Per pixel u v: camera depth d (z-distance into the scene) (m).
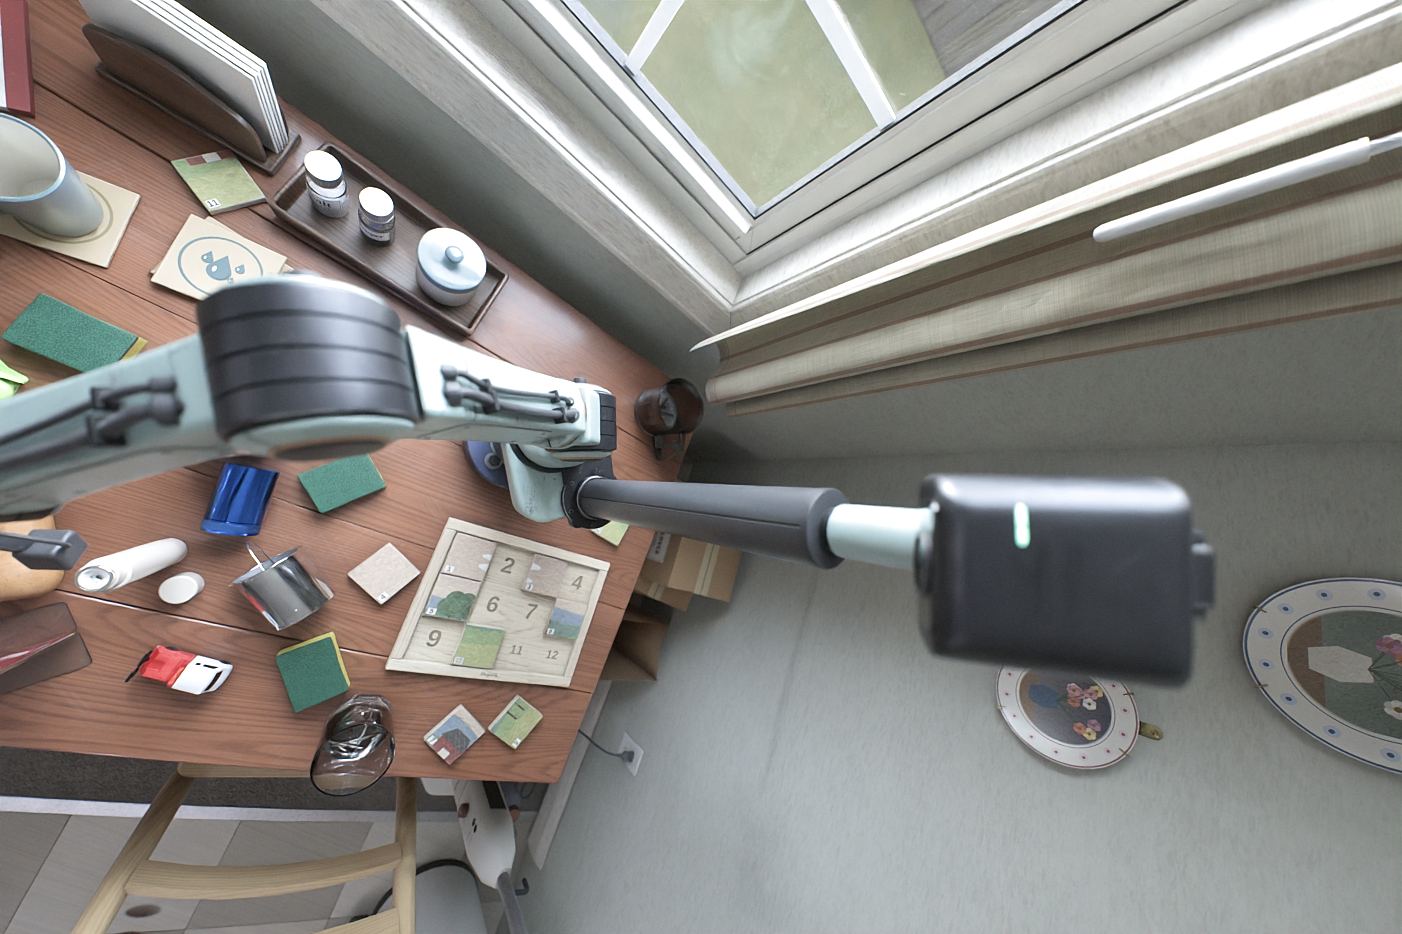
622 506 0.446
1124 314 0.312
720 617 1.216
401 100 0.562
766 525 0.275
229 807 0.967
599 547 0.782
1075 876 0.526
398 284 0.574
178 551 0.445
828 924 0.699
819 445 1.128
